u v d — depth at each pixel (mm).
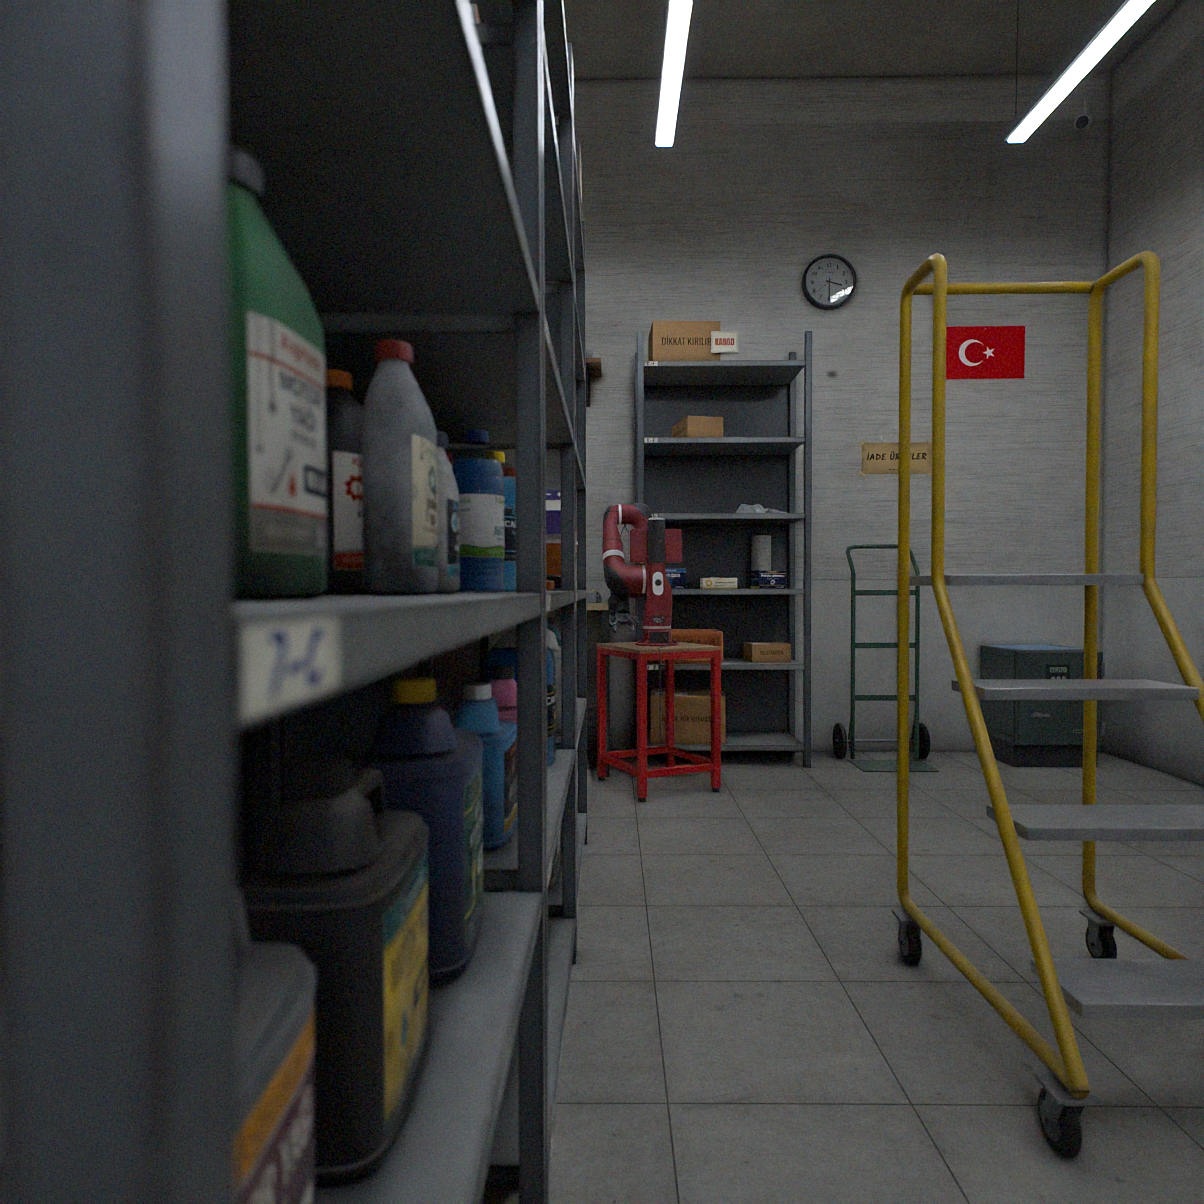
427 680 824
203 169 181
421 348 1190
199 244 179
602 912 2315
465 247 839
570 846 1989
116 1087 164
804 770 4100
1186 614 3886
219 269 188
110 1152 164
